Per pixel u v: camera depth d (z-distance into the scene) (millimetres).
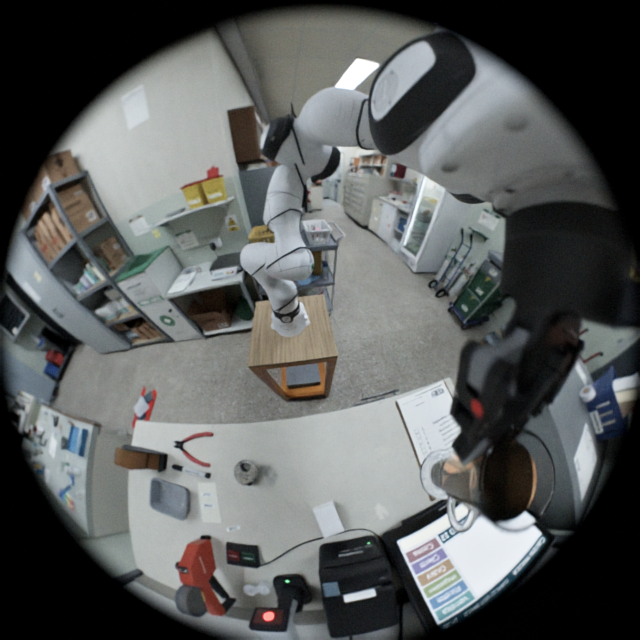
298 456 350
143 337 1428
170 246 1097
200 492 260
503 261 57
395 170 2425
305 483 308
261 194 1144
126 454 192
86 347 1414
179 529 176
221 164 746
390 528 225
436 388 450
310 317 753
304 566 168
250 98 890
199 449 333
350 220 4267
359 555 155
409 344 1599
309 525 241
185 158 615
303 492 293
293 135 216
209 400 1214
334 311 1884
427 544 144
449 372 1380
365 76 698
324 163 293
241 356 1504
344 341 1626
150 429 337
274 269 417
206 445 344
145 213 780
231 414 1159
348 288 2156
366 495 286
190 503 234
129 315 1106
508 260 51
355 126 143
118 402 1033
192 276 1186
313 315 761
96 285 712
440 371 1393
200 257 1291
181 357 1464
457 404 69
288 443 369
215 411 1160
